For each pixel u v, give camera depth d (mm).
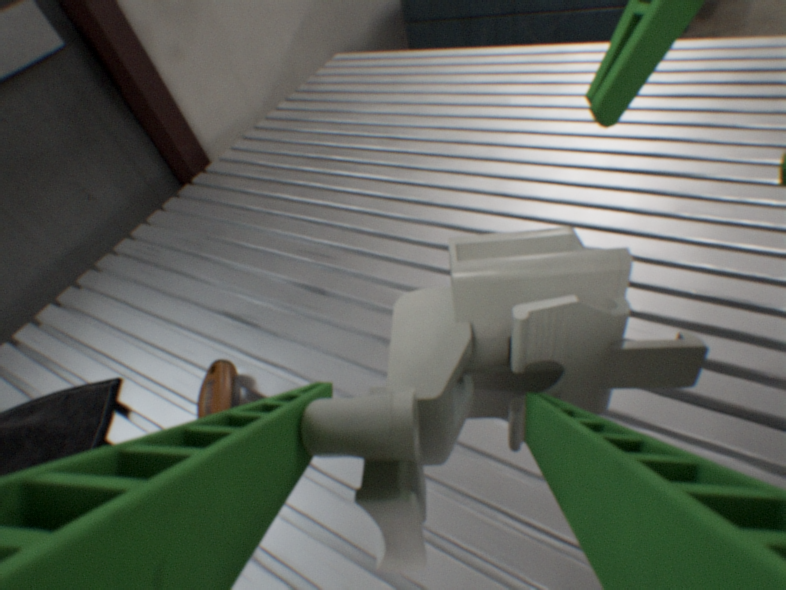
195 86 846
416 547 80
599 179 458
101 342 476
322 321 433
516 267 99
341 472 320
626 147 481
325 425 74
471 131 587
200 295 489
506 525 284
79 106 743
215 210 599
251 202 590
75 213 779
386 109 673
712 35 2118
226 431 56
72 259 793
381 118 658
